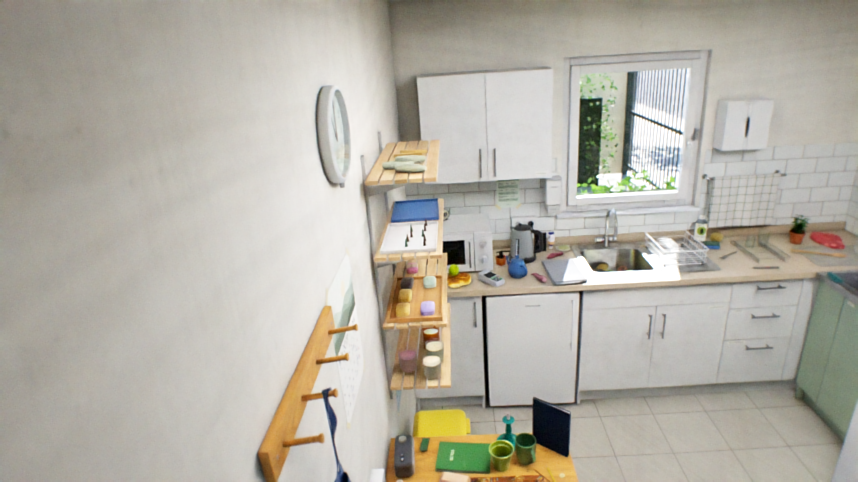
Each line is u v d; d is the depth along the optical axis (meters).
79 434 0.431
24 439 0.375
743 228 3.434
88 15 0.469
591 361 3.182
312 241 1.180
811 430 2.947
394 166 1.897
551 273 3.064
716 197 3.293
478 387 3.275
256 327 0.831
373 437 1.790
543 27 3.013
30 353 0.386
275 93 0.980
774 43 3.008
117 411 0.483
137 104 0.541
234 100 0.791
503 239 3.521
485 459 1.972
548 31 3.020
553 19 2.995
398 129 3.177
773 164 3.281
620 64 3.095
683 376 3.211
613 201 3.421
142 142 0.548
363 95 1.971
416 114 3.221
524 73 2.825
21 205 0.386
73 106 0.446
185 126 0.640
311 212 1.184
